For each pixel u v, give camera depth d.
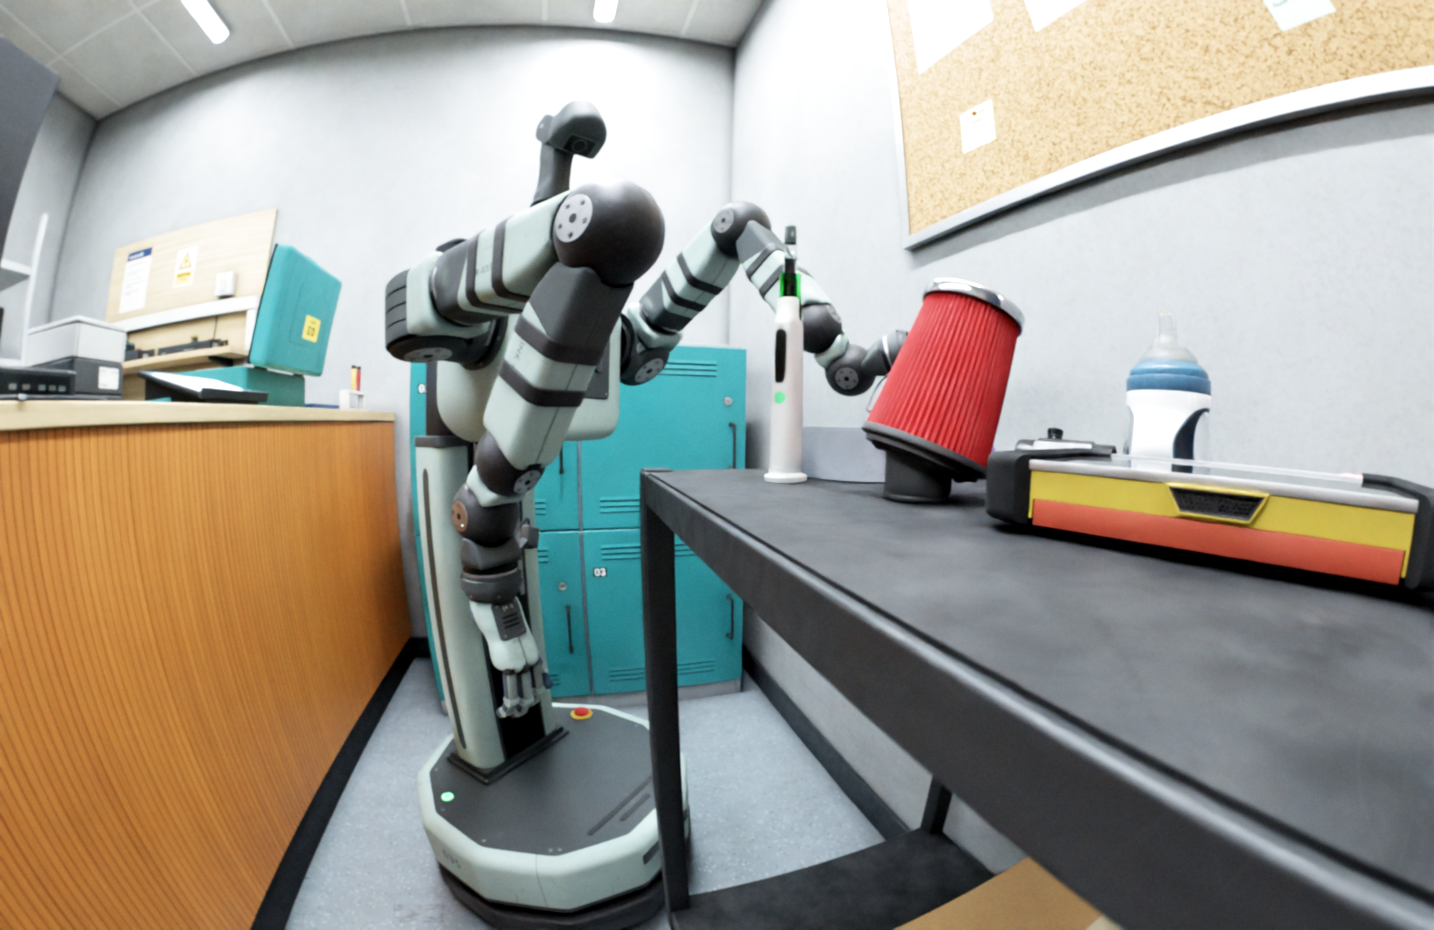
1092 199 0.487
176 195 1.012
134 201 0.898
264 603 0.687
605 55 1.600
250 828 0.457
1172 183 0.376
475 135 1.494
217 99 0.986
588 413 0.716
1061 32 0.434
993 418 0.291
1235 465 0.204
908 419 0.291
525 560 0.847
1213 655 0.077
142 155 0.855
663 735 0.505
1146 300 0.444
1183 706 0.062
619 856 0.627
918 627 0.111
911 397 0.293
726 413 1.471
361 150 1.339
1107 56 0.385
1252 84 0.231
